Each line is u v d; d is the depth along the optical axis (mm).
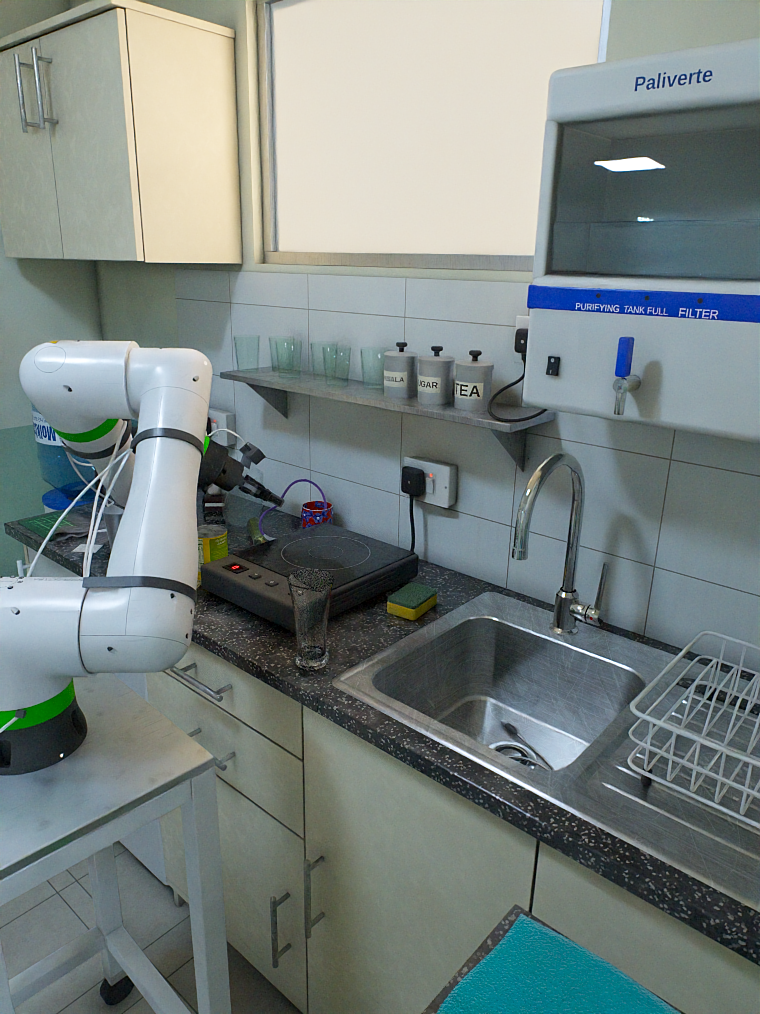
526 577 1506
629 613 1370
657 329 981
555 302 1068
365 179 1610
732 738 1074
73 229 1804
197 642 1353
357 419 1722
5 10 1995
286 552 1542
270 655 1267
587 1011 677
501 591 1535
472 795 970
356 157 1612
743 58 845
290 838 1333
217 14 1728
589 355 1053
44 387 1119
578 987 699
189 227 1731
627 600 1367
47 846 874
